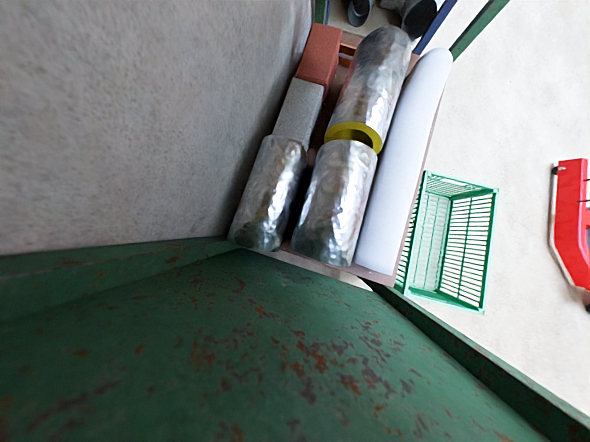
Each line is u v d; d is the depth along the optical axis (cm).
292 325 19.0
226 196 39.6
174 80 19.2
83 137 13.6
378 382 14.8
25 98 10.6
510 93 77.9
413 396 14.5
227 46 25.1
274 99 48.2
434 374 18.7
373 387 14.1
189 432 7.9
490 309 66.2
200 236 34.6
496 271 68.0
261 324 17.4
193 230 31.7
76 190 14.3
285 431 9.1
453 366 21.7
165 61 17.7
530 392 16.6
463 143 74.5
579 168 65.5
